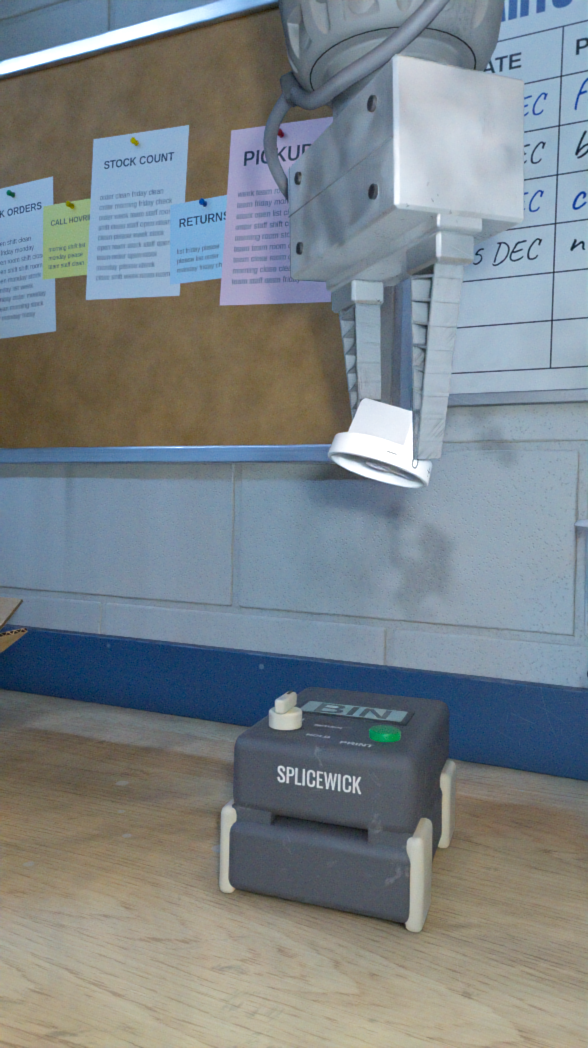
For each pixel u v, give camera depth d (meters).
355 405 0.389
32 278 1.058
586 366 0.773
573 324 0.778
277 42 0.905
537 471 0.802
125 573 1.017
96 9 1.029
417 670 0.840
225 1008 0.409
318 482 0.903
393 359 0.869
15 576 1.094
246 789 0.520
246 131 0.920
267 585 0.931
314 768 0.504
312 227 0.369
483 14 0.323
